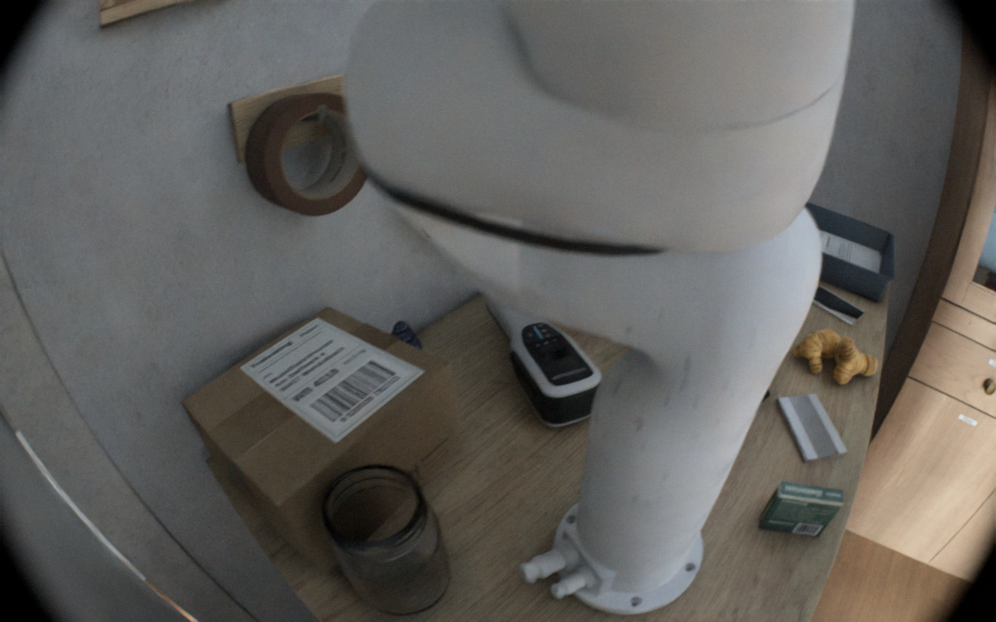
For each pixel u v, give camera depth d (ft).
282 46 1.269
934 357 2.452
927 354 2.493
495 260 0.727
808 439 1.425
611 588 1.060
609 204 0.392
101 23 0.771
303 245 1.614
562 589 1.021
